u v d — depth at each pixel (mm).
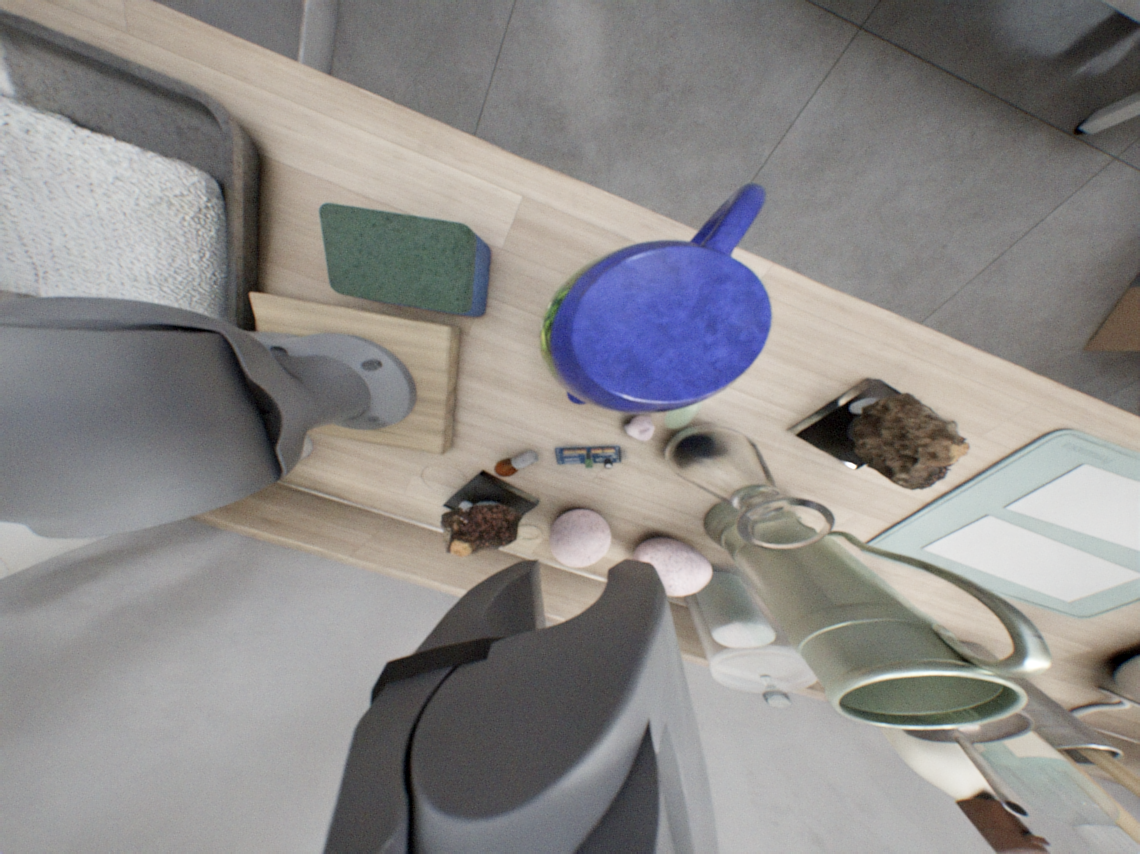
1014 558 243
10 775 117
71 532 92
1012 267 821
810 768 221
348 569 240
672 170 786
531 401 218
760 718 244
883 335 176
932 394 190
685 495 247
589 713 54
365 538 258
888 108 698
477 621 88
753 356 76
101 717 136
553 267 174
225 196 155
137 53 145
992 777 141
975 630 297
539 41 696
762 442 217
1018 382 182
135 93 149
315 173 162
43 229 131
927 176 748
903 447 155
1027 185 740
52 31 130
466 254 148
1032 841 160
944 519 232
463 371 211
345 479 274
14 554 124
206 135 155
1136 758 341
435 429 217
